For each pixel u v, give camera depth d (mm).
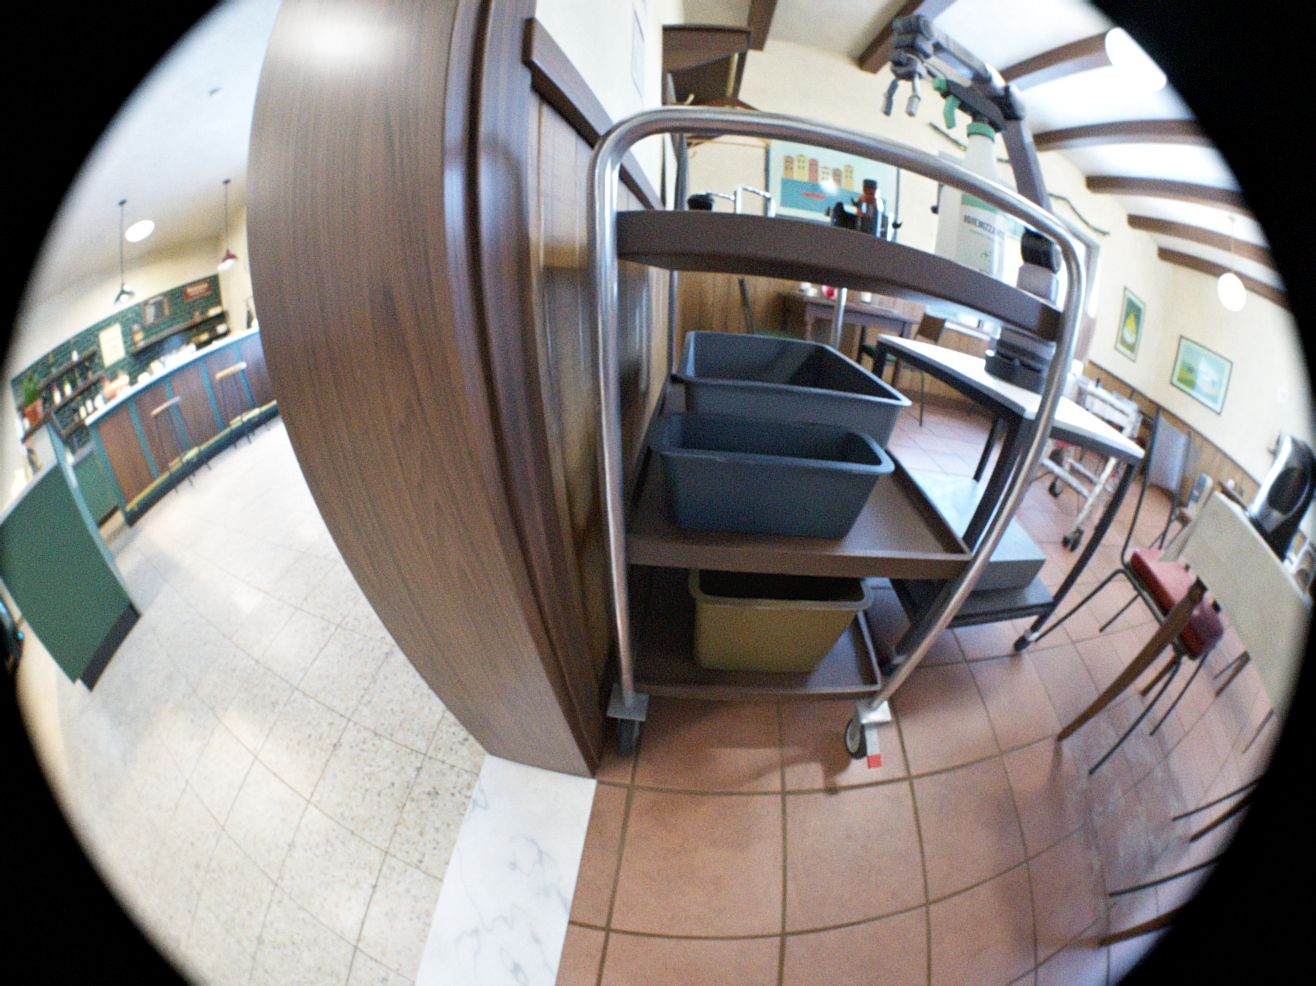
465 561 286
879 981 201
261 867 232
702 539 476
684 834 525
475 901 371
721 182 2112
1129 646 607
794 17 918
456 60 87
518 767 621
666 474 448
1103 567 985
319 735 570
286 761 480
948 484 951
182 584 815
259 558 1046
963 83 920
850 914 344
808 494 431
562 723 450
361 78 76
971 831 406
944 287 237
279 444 2133
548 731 479
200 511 1312
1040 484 1668
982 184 155
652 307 1020
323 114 86
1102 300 1634
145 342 1386
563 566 395
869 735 573
